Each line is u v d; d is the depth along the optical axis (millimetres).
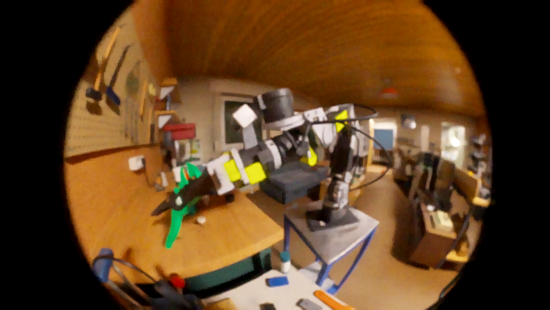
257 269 390
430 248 341
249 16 624
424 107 1798
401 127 2662
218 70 1617
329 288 513
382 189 2307
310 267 647
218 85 1812
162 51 517
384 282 481
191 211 366
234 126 189
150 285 114
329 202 427
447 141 2151
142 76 332
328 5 436
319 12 549
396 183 2495
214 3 361
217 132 2005
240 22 689
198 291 229
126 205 240
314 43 1059
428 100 1331
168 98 855
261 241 298
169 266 151
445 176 501
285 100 181
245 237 307
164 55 604
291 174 2431
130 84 235
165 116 906
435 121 1574
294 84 2487
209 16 498
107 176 154
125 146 288
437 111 1422
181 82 1405
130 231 181
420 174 1151
